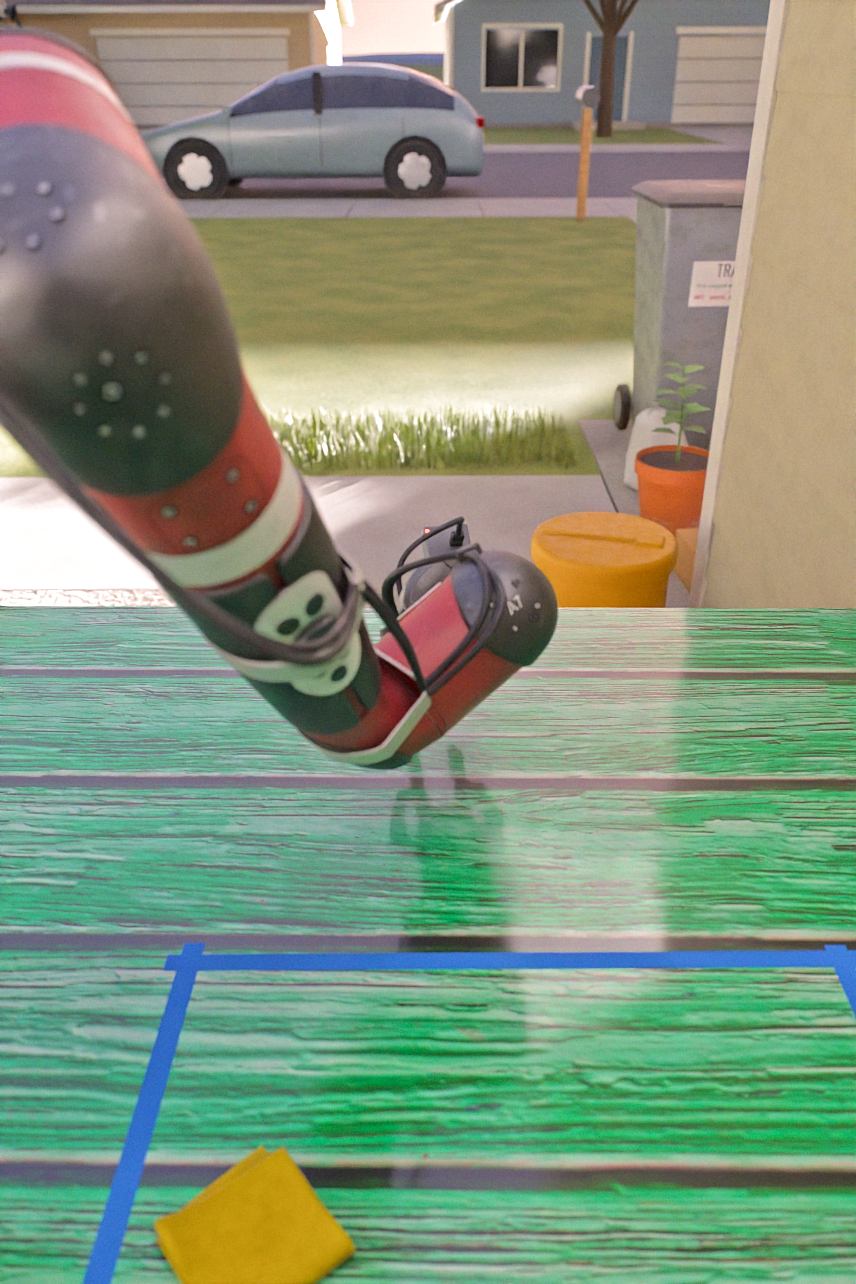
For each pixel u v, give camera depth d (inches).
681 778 38.83
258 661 22.27
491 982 30.20
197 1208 23.72
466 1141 25.73
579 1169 25.06
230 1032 28.65
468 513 145.14
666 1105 26.60
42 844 35.62
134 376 15.25
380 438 168.29
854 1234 23.65
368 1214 24.09
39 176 14.76
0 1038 28.50
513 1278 22.81
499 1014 29.17
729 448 91.69
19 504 148.58
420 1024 28.88
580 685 44.70
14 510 146.57
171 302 15.23
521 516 144.12
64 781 38.77
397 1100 26.75
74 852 35.25
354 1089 27.04
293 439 168.71
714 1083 27.18
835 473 67.92
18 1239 23.60
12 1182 24.81
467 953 31.17
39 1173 25.01
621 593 94.62
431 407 179.33
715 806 37.36
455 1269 22.99
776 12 78.18
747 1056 27.91
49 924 32.29
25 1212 24.16
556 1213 24.10
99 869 34.50
